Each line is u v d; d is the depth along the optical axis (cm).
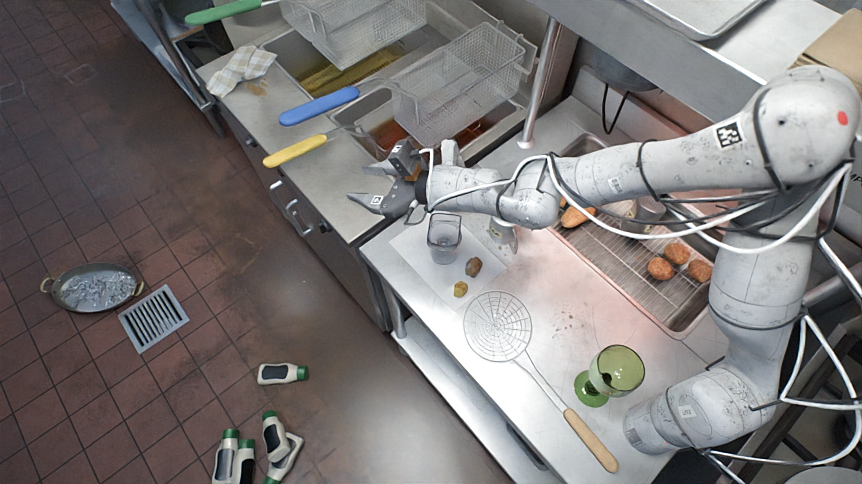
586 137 129.6
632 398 96.1
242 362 189.9
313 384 185.4
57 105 258.6
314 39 140.7
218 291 205.0
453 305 105.9
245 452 168.0
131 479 169.8
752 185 45.9
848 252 102.0
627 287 116.4
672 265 119.2
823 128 39.7
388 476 169.8
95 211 225.2
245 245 215.8
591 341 101.9
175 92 263.1
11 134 248.5
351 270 144.2
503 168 124.7
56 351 192.5
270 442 166.8
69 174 235.8
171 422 179.0
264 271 209.4
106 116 254.6
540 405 95.5
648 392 96.7
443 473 170.0
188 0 264.6
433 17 149.0
